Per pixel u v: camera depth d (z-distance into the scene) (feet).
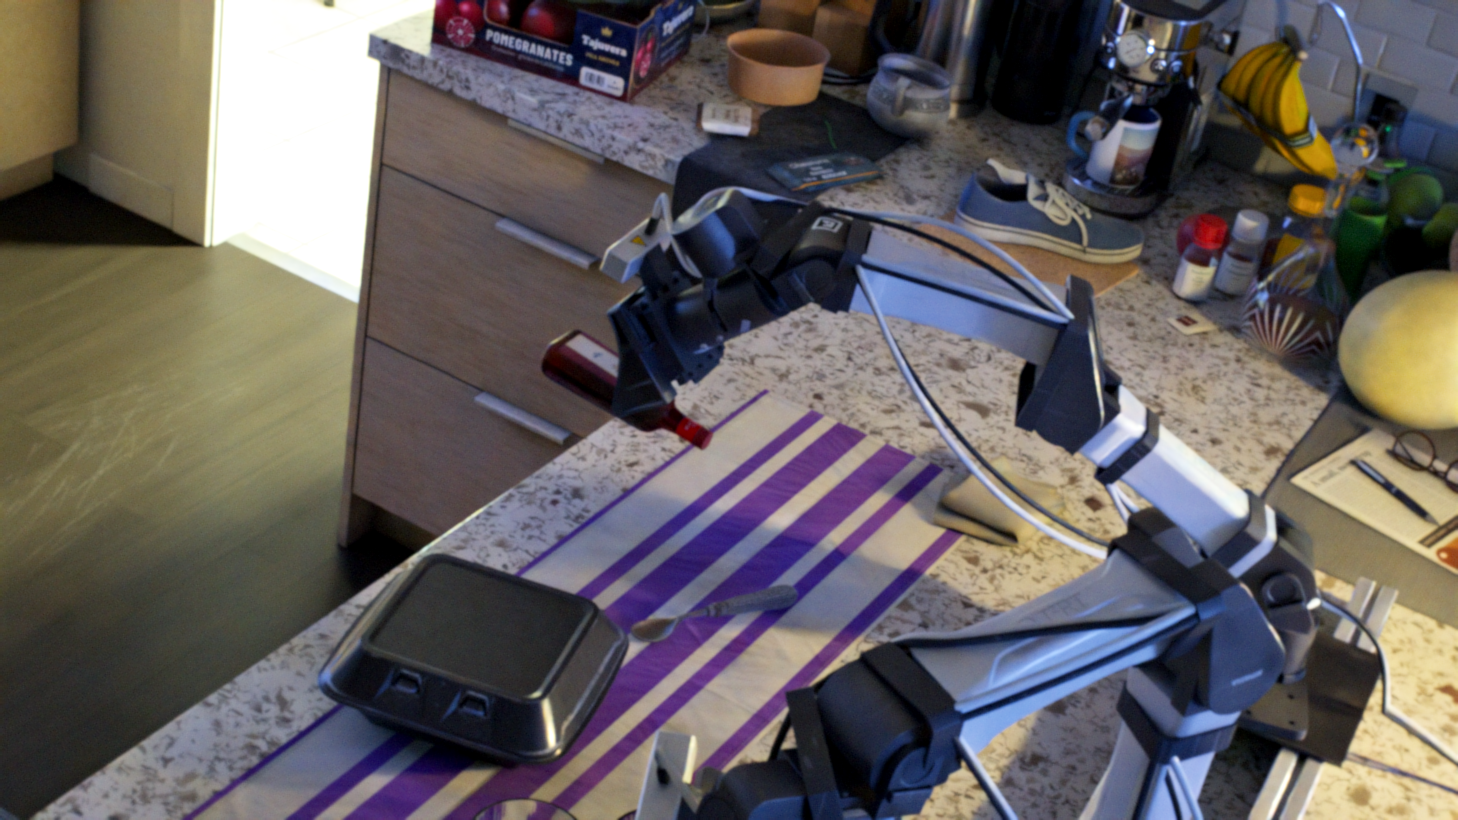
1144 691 4.865
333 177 15.559
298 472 12.450
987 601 7.240
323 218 15.025
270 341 13.578
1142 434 6.481
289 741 6.113
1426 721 7.079
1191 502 6.570
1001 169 10.070
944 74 10.288
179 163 14.244
